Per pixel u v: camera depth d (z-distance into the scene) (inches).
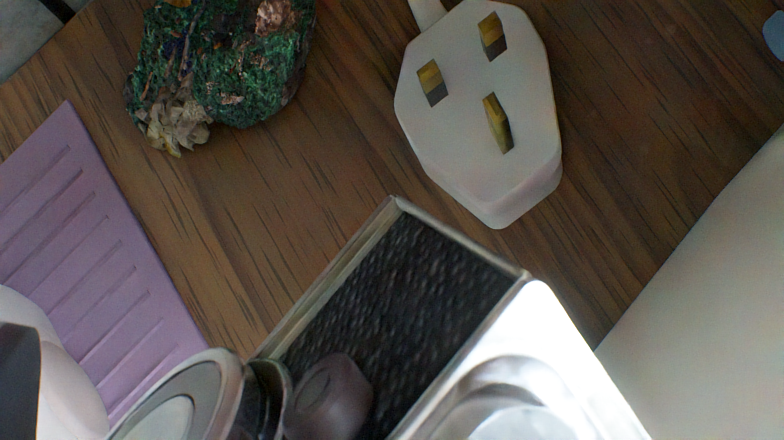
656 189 12.09
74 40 14.54
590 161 12.36
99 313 13.23
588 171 12.34
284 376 2.55
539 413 1.98
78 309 13.31
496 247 12.36
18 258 13.71
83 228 13.60
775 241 9.02
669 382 9.19
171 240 13.39
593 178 12.30
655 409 9.19
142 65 13.06
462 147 11.66
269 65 12.34
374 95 13.24
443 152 11.70
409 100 11.96
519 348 2.13
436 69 11.26
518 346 2.13
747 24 12.34
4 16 15.61
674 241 11.89
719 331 9.06
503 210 11.78
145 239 13.36
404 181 12.85
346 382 2.23
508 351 2.12
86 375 12.44
